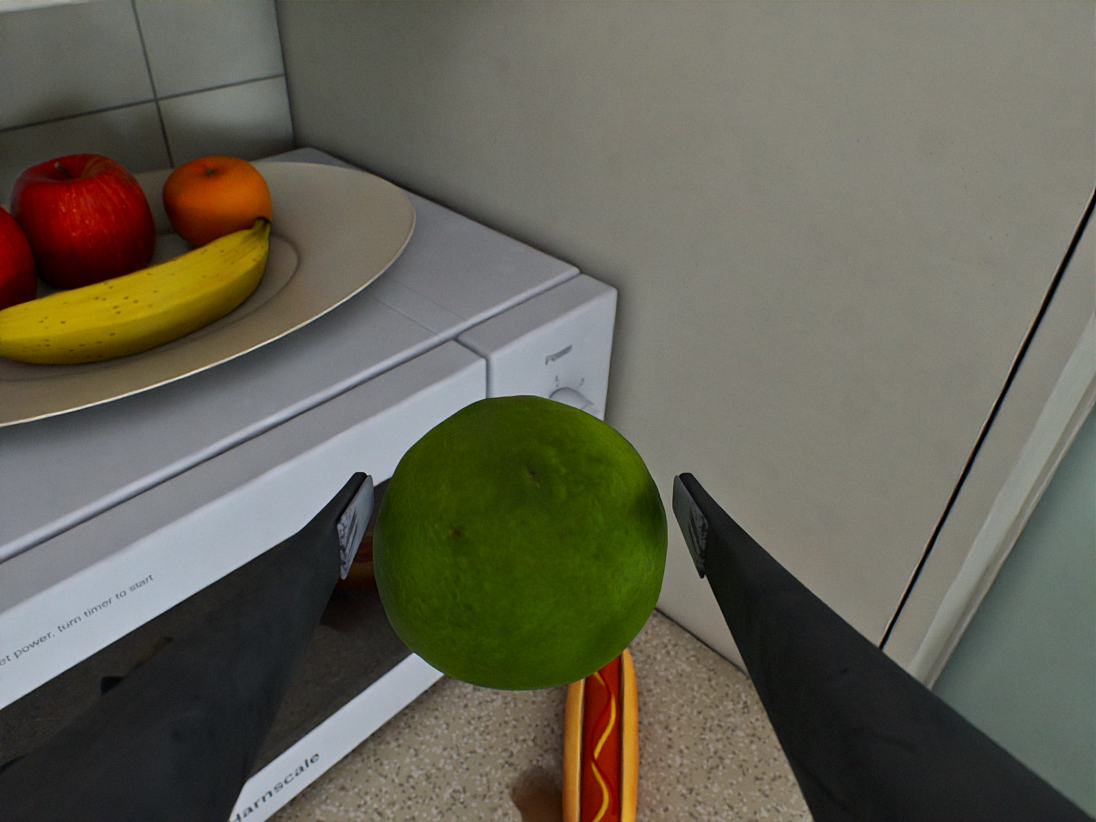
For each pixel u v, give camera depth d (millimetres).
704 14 392
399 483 178
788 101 381
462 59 523
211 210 464
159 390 392
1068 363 344
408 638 179
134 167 621
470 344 443
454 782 507
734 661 589
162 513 329
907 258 373
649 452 557
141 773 81
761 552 138
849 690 96
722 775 518
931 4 321
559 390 497
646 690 566
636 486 176
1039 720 974
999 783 79
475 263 513
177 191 465
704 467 525
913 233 366
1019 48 307
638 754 528
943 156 343
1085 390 694
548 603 161
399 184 630
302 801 493
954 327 371
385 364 420
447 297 477
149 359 390
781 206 407
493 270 506
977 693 1023
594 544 164
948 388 385
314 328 443
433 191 604
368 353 426
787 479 480
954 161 340
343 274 452
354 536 163
